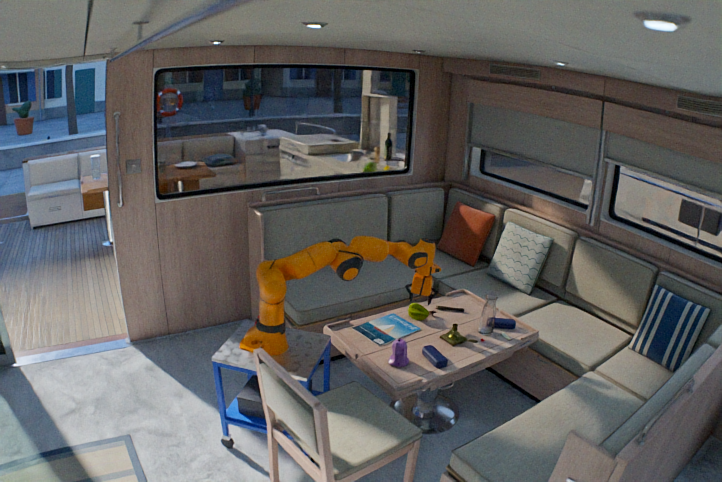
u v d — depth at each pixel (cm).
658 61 108.1
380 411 194.6
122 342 307.9
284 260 210.2
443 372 214.5
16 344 282.4
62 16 80.6
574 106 284.7
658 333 226.6
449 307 271.0
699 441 201.3
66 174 550.2
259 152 650.2
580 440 119.5
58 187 518.1
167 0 79.3
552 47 143.2
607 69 190.8
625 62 135.6
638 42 83.9
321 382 289.2
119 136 261.2
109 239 479.3
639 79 204.3
